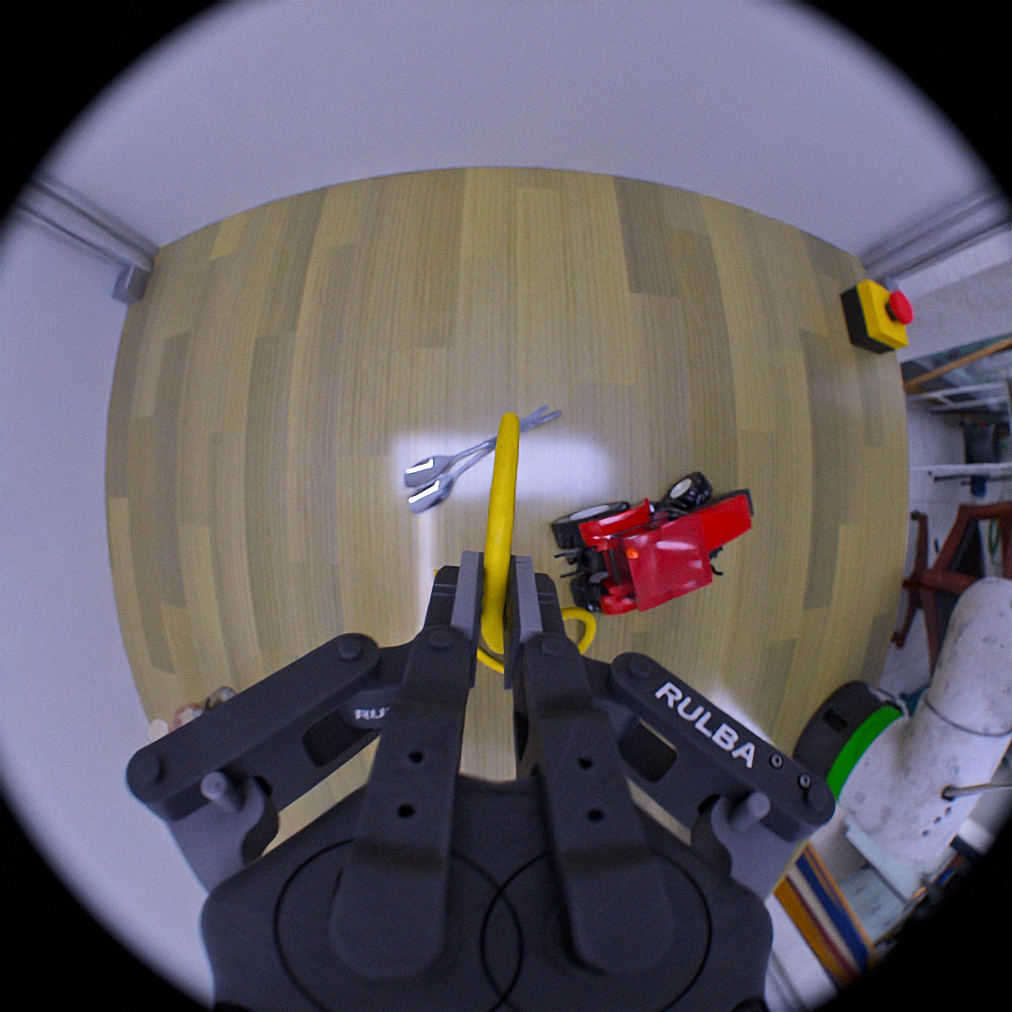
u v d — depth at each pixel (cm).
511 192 28.5
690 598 30.9
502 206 28.6
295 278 28.4
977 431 81.4
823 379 30.2
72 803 11.8
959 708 13.1
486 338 29.3
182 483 29.1
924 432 106.4
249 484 29.4
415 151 25.1
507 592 11.1
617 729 7.3
